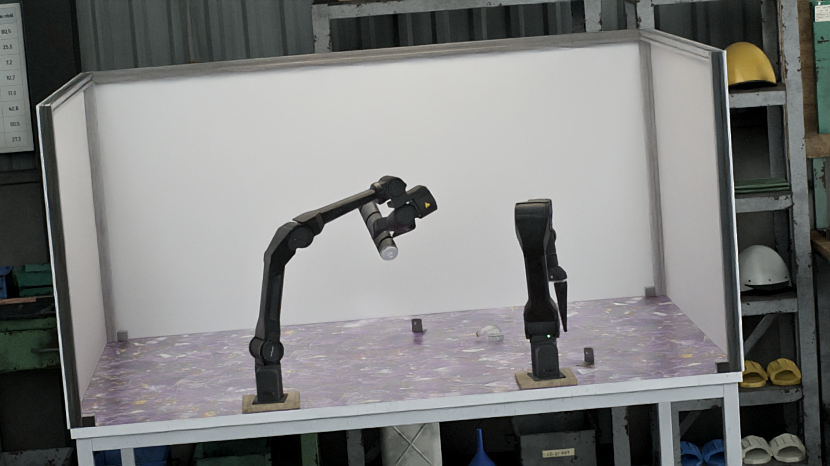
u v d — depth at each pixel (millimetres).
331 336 6528
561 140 6728
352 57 6639
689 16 7860
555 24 7831
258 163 6688
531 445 7374
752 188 7420
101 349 6517
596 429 7371
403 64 6673
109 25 7780
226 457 7243
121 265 6705
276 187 6700
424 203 5749
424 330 6499
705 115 5852
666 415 6808
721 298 5842
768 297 7424
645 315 6483
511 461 7623
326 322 6759
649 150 6716
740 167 7808
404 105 6689
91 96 6606
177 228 6700
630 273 6792
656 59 6583
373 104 6684
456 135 6709
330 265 6739
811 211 7837
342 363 6123
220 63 6614
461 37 7841
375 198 5706
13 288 7567
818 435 7434
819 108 7618
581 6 7576
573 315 6568
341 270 6743
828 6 7556
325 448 7887
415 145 6706
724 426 5678
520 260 6768
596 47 6697
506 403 5626
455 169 6722
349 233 6730
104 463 7535
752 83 7559
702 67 5836
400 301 6765
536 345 5657
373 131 6694
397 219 5736
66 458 7383
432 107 6694
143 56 7795
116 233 6692
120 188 6675
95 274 6523
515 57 6688
